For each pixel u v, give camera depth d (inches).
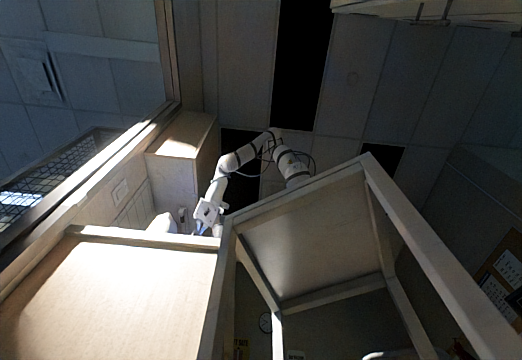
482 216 89.02
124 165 41.59
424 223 11.75
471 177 94.59
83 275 25.57
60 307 22.70
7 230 26.01
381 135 102.67
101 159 38.66
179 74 66.55
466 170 97.03
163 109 61.04
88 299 23.55
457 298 8.94
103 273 25.97
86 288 24.44
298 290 25.89
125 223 43.45
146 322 22.31
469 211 94.48
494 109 95.65
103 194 36.94
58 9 84.19
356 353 109.33
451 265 9.84
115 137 70.43
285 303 26.39
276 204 19.31
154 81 95.06
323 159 109.27
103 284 24.95
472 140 102.30
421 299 117.21
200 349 12.91
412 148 105.05
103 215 37.29
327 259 23.36
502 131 99.91
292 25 83.88
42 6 83.93
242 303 123.68
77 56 91.53
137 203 47.48
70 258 27.11
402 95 94.29
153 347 20.71
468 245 93.94
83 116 103.27
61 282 24.71
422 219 11.96
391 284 22.27
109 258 27.58
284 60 89.46
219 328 13.80
